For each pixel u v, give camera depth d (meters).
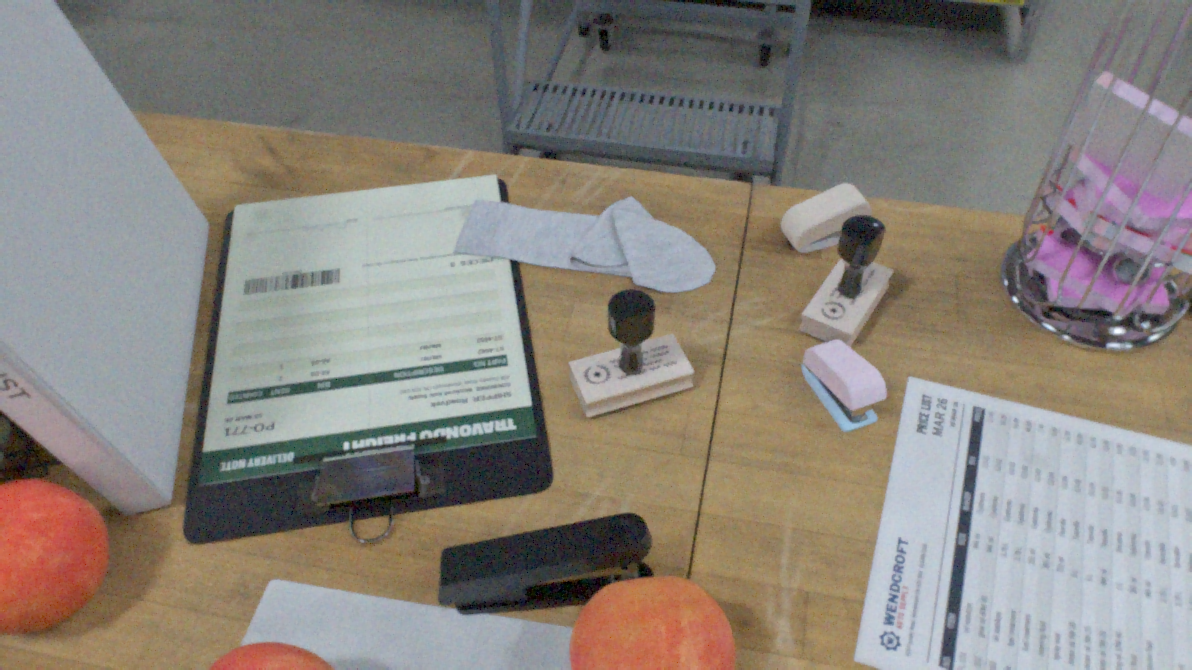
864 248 0.635
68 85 0.609
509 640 0.539
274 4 2.894
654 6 2.562
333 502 0.578
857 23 2.767
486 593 0.532
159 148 0.852
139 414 0.588
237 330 0.698
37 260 0.525
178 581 0.568
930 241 0.754
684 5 2.542
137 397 0.591
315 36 2.768
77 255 0.567
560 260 0.744
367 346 0.685
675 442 0.629
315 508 0.595
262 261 0.746
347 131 2.457
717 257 0.746
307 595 0.559
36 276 0.520
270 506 0.598
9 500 0.520
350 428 0.637
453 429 0.635
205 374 0.671
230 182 0.818
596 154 2.145
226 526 0.589
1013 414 0.639
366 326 0.698
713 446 0.627
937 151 2.362
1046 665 0.524
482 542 0.537
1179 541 0.574
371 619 0.549
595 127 2.054
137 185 0.667
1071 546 0.573
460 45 2.723
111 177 0.633
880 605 0.549
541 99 2.319
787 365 0.672
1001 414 0.639
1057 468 0.610
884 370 0.667
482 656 0.533
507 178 0.816
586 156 2.372
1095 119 0.593
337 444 0.628
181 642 0.542
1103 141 0.624
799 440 0.629
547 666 0.529
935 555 0.570
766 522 0.588
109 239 0.609
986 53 2.651
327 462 0.607
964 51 2.659
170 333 0.657
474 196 0.795
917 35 2.718
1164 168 0.600
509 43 2.726
